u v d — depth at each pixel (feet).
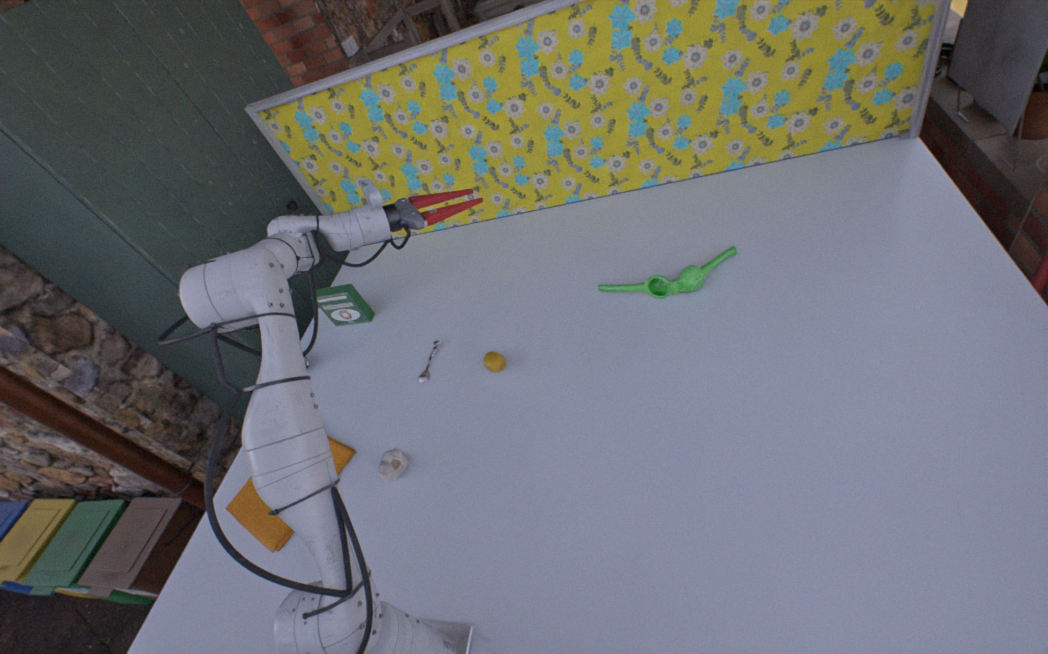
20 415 5.867
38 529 6.889
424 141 4.820
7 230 4.410
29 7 3.814
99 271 4.674
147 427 5.670
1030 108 4.766
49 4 3.943
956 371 2.763
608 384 3.474
